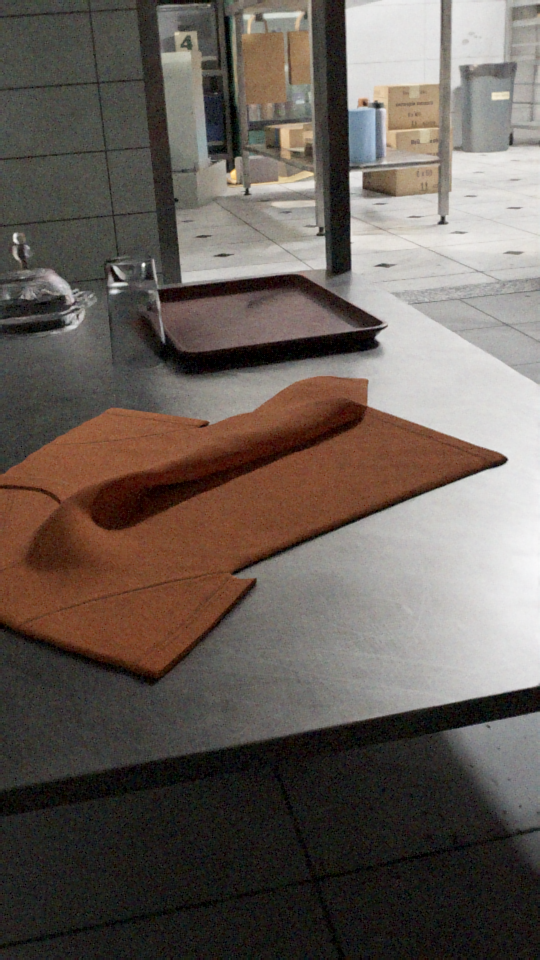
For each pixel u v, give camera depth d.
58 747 0.527
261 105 5.786
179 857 0.784
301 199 4.570
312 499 0.797
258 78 4.685
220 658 0.598
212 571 0.693
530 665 0.572
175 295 1.531
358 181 5.130
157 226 2.275
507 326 2.243
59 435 0.989
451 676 0.567
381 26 6.206
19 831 0.821
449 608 0.637
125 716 0.549
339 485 0.820
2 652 0.618
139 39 2.102
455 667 0.575
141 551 0.728
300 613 0.642
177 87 4.305
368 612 0.638
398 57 6.309
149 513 0.790
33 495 0.844
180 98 4.323
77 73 2.102
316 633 0.618
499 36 6.397
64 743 0.530
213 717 0.544
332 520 0.759
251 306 1.461
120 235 2.264
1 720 0.552
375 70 6.311
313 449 0.900
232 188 5.160
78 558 0.701
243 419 0.934
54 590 0.680
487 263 2.930
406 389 1.061
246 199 4.689
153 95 2.154
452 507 0.778
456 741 0.897
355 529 0.752
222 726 0.536
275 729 0.531
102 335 1.361
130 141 2.184
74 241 2.246
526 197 4.223
